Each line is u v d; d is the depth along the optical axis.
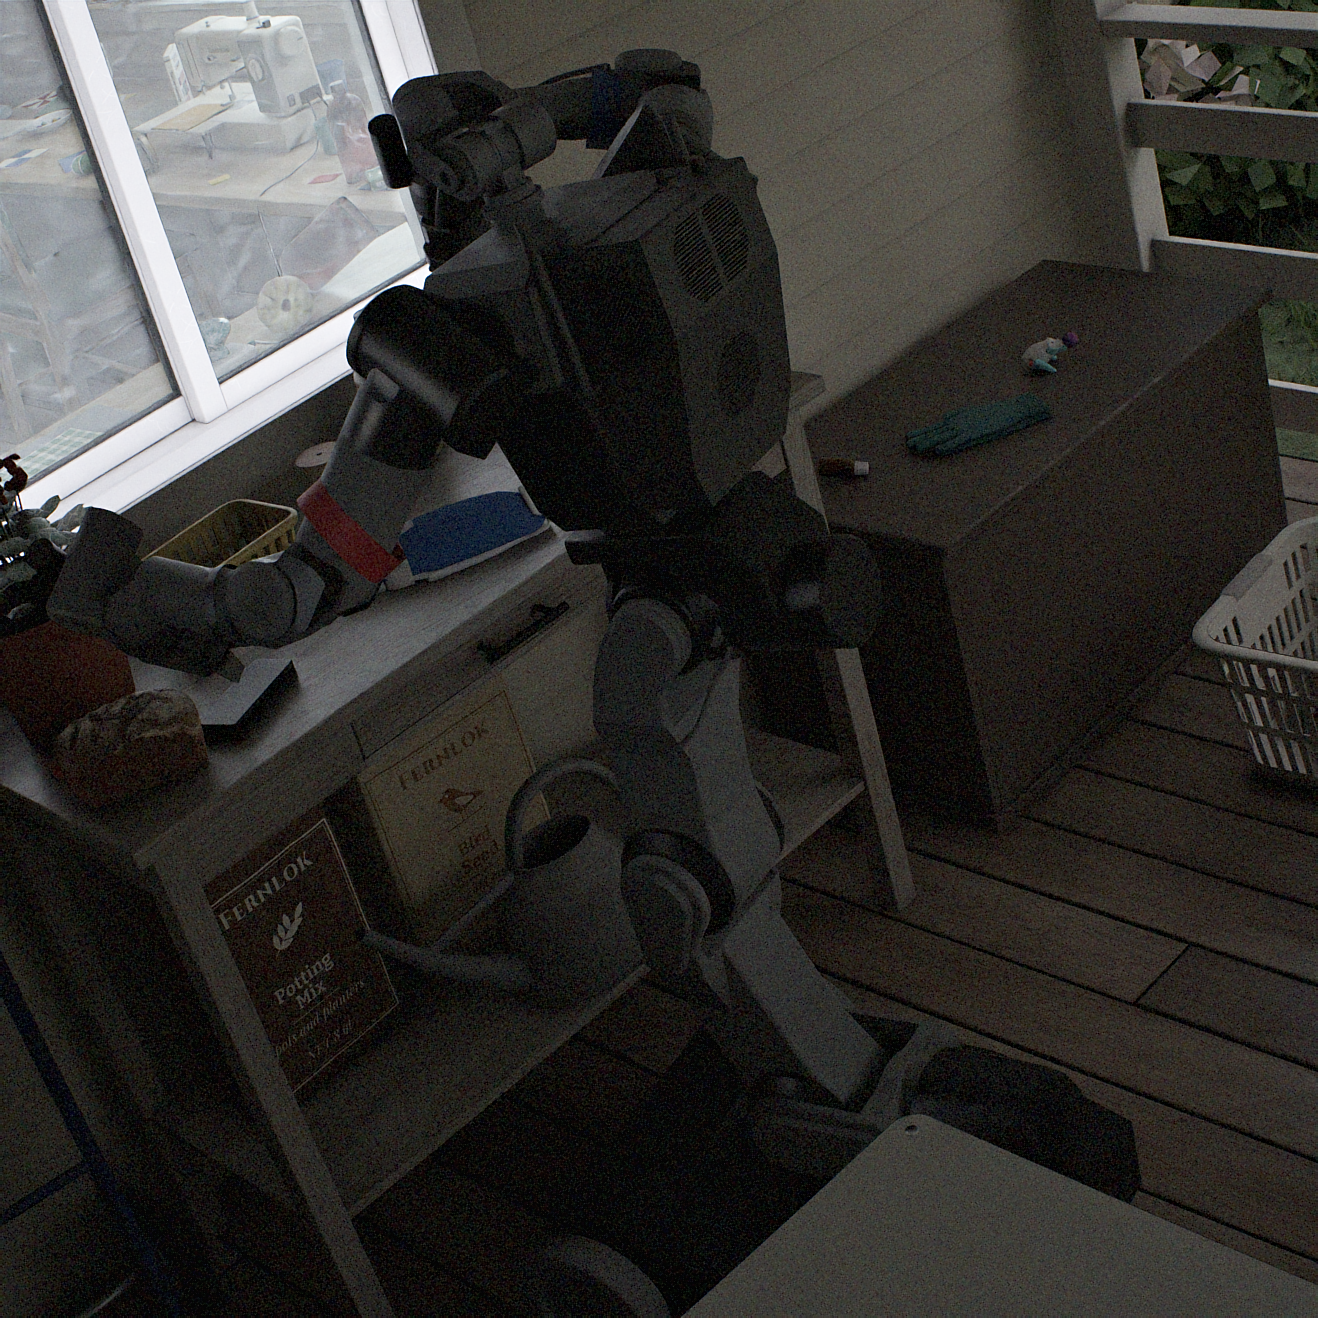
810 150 3.749
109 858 2.659
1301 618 3.638
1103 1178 2.687
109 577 2.341
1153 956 3.255
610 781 3.111
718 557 2.287
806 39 3.685
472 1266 3.070
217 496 3.092
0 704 2.885
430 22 3.162
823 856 3.670
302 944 3.013
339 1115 3.026
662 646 2.361
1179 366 3.649
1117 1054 3.102
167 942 2.925
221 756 2.621
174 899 2.572
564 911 3.041
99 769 2.548
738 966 2.649
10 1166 3.074
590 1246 2.760
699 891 2.551
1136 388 3.601
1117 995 3.206
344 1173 2.923
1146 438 3.670
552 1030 3.070
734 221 2.191
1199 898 3.336
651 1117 2.946
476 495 3.041
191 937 2.599
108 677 2.732
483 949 3.266
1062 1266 1.632
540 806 3.267
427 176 2.217
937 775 3.643
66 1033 3.099
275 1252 3.188
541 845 3.149
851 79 3.778
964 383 3.770
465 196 2.207
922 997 3.314
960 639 3.436
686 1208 2.817
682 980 2.662
